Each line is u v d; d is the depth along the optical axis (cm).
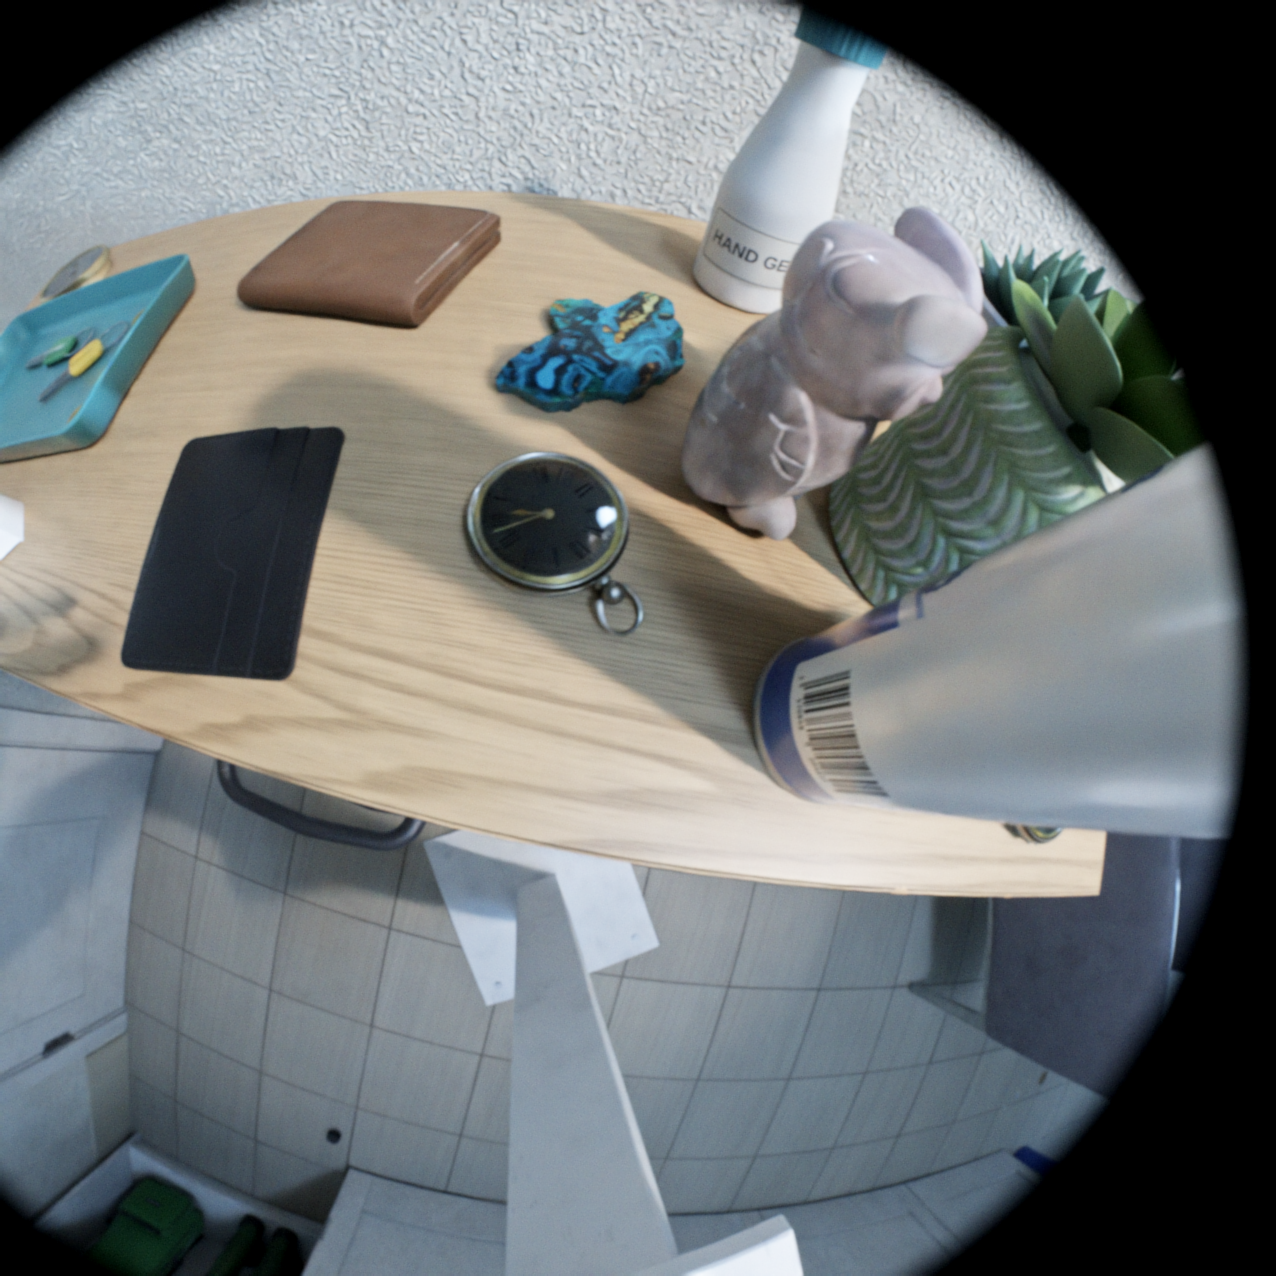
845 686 8.4
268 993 94.5
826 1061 87.0
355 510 14.2
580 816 12.3
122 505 14.7
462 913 97.7
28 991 60.4
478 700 12.9
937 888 11.3
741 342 9.1
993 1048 81.5
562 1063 33.7
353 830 21.3
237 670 12.8
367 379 15.4
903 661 6.7
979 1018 63.5
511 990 93.8
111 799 90.8
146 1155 75.2
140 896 99.1
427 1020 93.5
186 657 12.8
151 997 93.0
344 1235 60.1
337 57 11.0
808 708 9.8
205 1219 70.4
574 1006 43.1
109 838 90.4
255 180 18.4
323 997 94.6
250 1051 90.8
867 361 6.3
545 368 14.6
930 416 8.6
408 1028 93.0
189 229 19.7
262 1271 54.5
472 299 16.3
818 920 95.8
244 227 19.1
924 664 6.2
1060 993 44.0
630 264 16.8
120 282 16.4
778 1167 79.8
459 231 15.2
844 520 12.9
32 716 65.4
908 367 6.0
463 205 18.3
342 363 15.7
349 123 15.1
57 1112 58.5
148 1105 84.9
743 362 8.8
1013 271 8.6
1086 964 40.3
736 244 13.2
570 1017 41.2
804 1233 63.1
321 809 104.1
